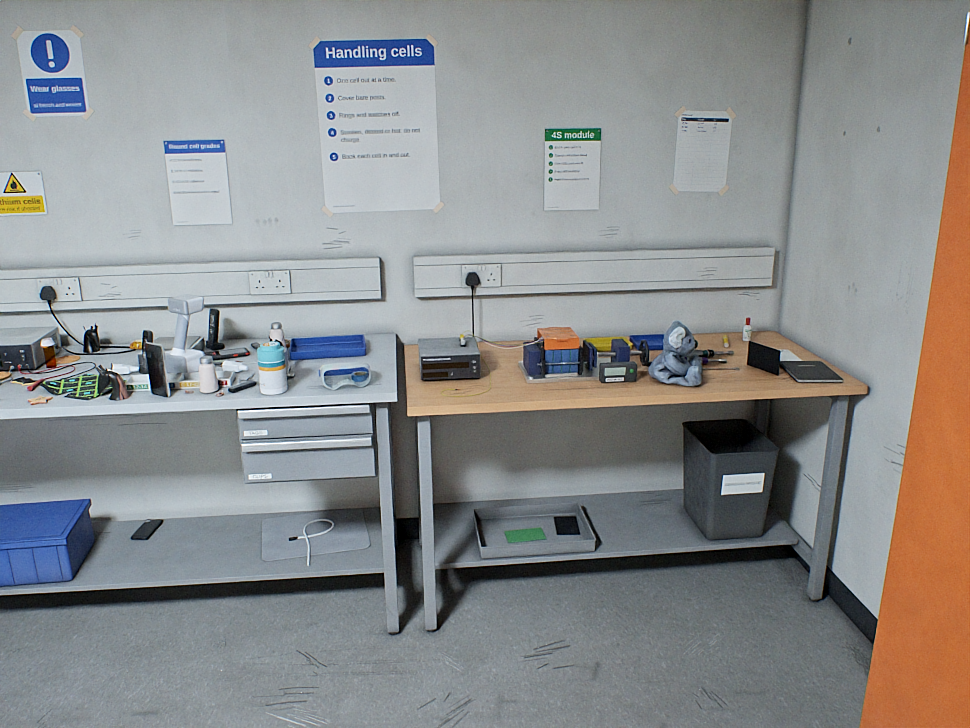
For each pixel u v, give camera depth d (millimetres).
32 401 2422
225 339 3090
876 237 2616
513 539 3060
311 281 3026
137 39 2763
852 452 2814
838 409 2737
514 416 3327
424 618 2902
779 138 3108
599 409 3359
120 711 2450
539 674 2607
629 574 3163
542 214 3095
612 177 3083
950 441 1411
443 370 2732
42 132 2817
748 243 3218
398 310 3145
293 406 2498
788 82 3048
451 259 3059
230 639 2791
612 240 3155
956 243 1374
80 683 2571
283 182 2957
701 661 2657
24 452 3148
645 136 3051
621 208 3122
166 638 2796
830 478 2813
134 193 2911
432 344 2843
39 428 3126
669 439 3435
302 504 3340
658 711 2438
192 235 2977
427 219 3054
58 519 2871
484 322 3196
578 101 2986
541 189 3067
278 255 3033
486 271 3078
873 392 2671
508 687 2549
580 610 2939
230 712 2447
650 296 3239
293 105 2883
